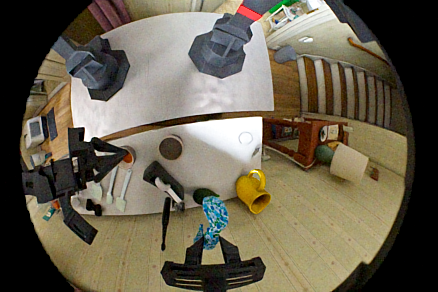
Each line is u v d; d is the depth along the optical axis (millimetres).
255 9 79
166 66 288
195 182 424
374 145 426
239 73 358
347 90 875
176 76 311
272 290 130
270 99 424
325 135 554
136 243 277
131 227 344
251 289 148
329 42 444
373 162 440
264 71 375
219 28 176
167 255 257
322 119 1085
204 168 414
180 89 331
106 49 168
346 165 344
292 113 1389
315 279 106
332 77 940
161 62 277
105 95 244
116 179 331
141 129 979
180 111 356
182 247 293
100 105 254
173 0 246
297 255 205
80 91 192
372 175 317
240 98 393
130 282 129
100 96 237
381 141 331
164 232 264
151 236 322
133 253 234
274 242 276
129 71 253
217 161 419
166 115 347
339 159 386
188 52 281
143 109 317
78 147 63
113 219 361
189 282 91
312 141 548
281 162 801
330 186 436
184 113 362
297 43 726
